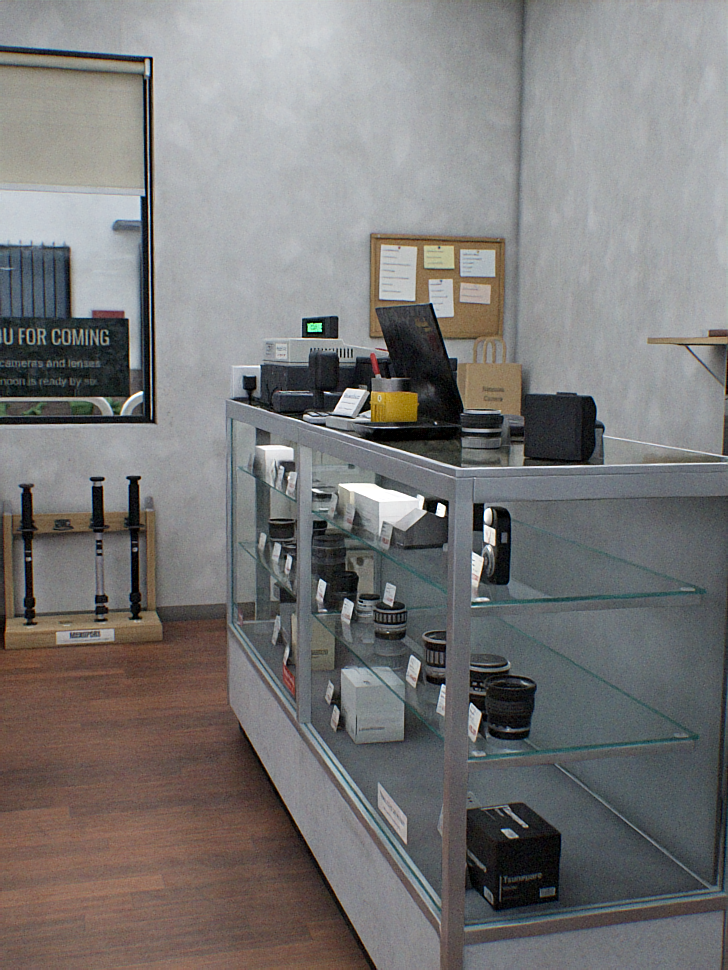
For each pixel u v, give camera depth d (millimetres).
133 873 2390
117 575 4464
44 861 2441
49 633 4135
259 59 4376
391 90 4526
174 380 4434
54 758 3042
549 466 1523
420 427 1911
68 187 4291
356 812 1987
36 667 3884
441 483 1536
